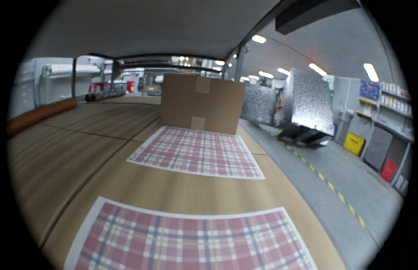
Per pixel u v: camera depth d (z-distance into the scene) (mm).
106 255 53
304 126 993
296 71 988
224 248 99
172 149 295
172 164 239
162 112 429
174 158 260
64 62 1044
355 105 1466
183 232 114
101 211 100
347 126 1778
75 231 53
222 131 460
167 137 355
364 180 513
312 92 900
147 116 540
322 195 440
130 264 57
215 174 231
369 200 269
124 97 1231
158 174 203
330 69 2951
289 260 73
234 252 94
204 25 433
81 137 244
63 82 1258
